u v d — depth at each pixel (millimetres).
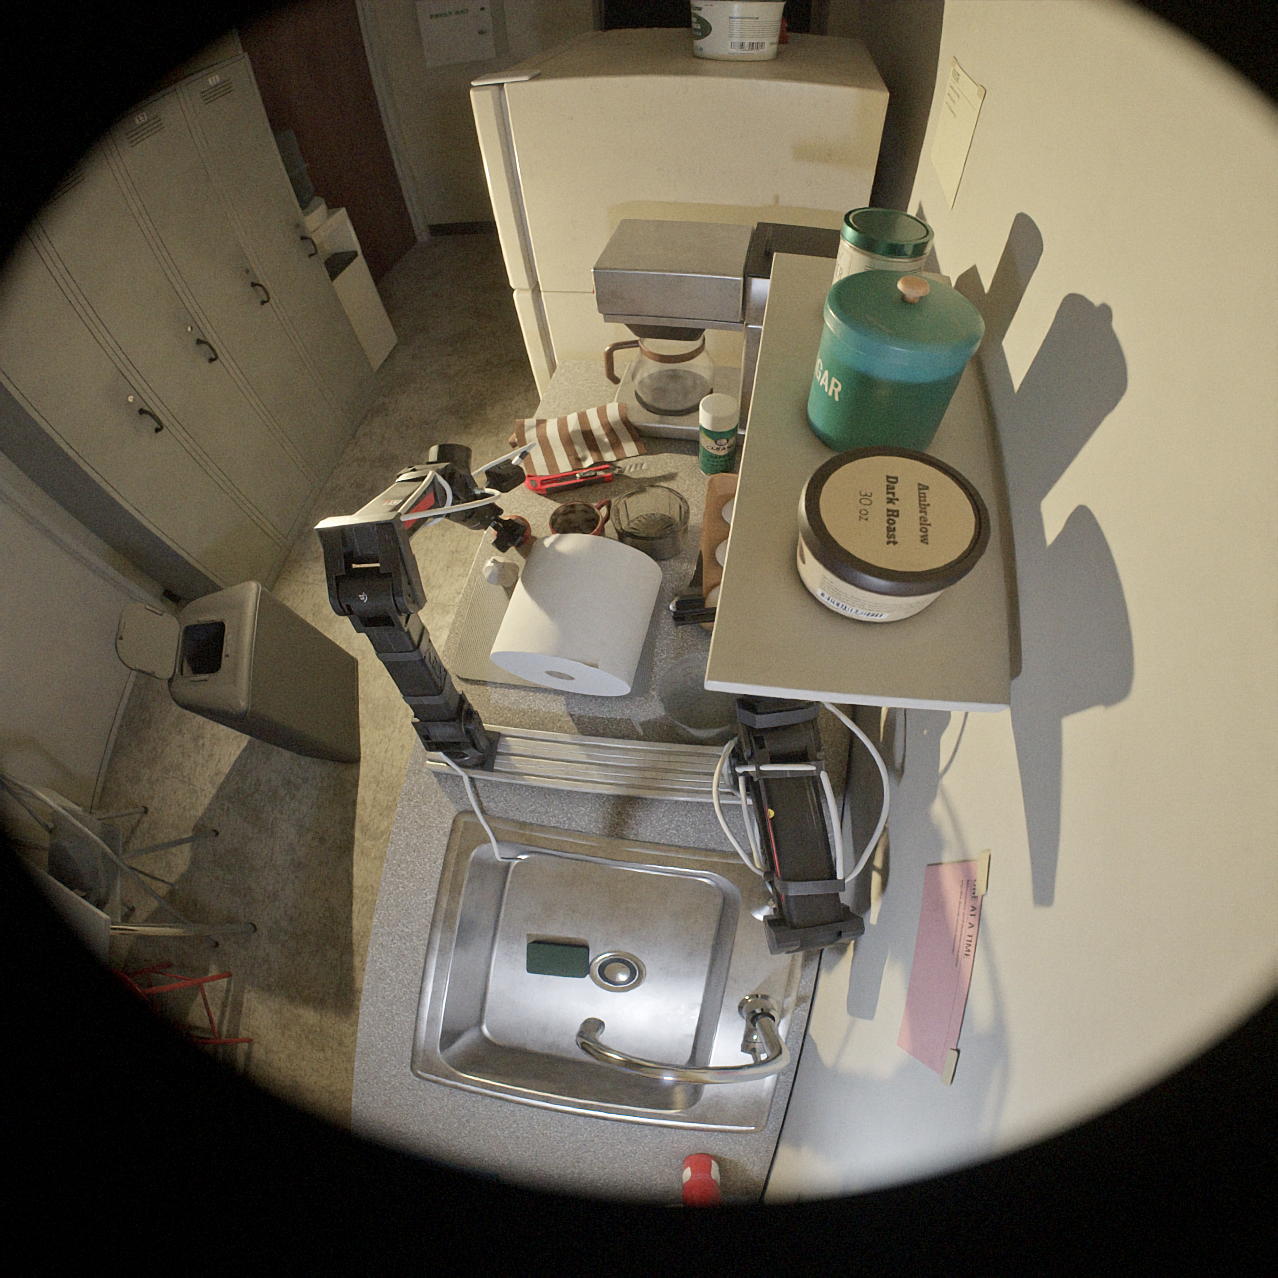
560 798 884
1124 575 307
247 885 1466
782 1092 620
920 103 851
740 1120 588
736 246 922
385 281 3094
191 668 1344
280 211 1579
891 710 762
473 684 978
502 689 975
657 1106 613
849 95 779
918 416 464
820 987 715
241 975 1277
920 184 879
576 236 1120
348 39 1874
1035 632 411
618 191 1015
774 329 610
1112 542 324
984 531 388
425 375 2637
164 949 1266
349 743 1692
